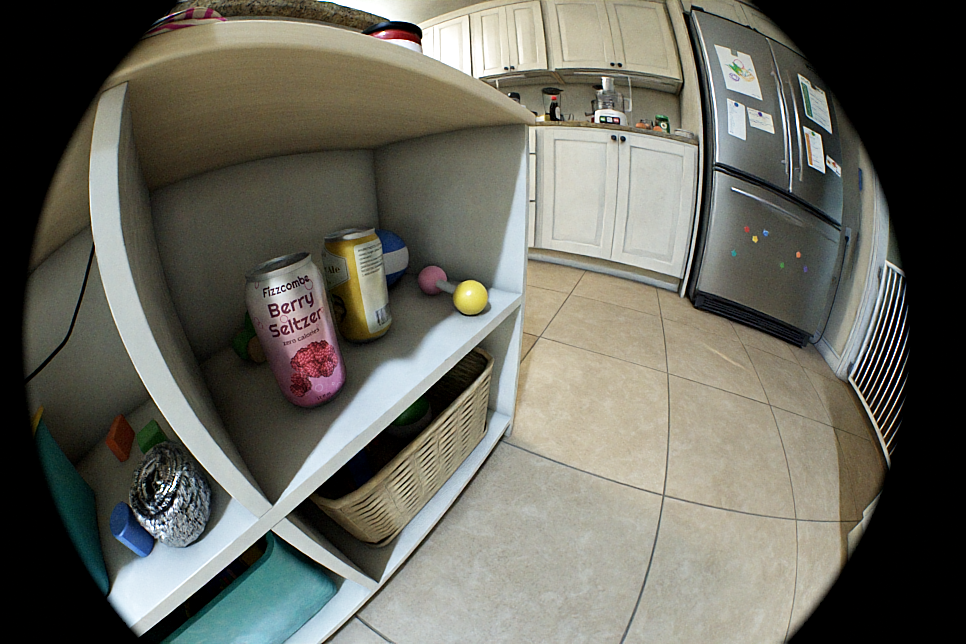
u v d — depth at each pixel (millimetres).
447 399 560
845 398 346
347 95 147
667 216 1126
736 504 318
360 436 195
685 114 969
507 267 408
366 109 193
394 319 354
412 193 431
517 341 460
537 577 318
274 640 131
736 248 840
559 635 221
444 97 187
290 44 57
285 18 150
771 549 180
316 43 66
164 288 161
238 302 312
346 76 113
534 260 1782
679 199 1045
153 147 68
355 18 228
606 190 1253
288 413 208
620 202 1242
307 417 206
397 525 332
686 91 810
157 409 184
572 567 323
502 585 312
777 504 256
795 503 223
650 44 730
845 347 416
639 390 679
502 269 414
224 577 192
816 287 557
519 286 412
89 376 100
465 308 338
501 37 1180
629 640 178
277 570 151
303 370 189
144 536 58
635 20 646
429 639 230
